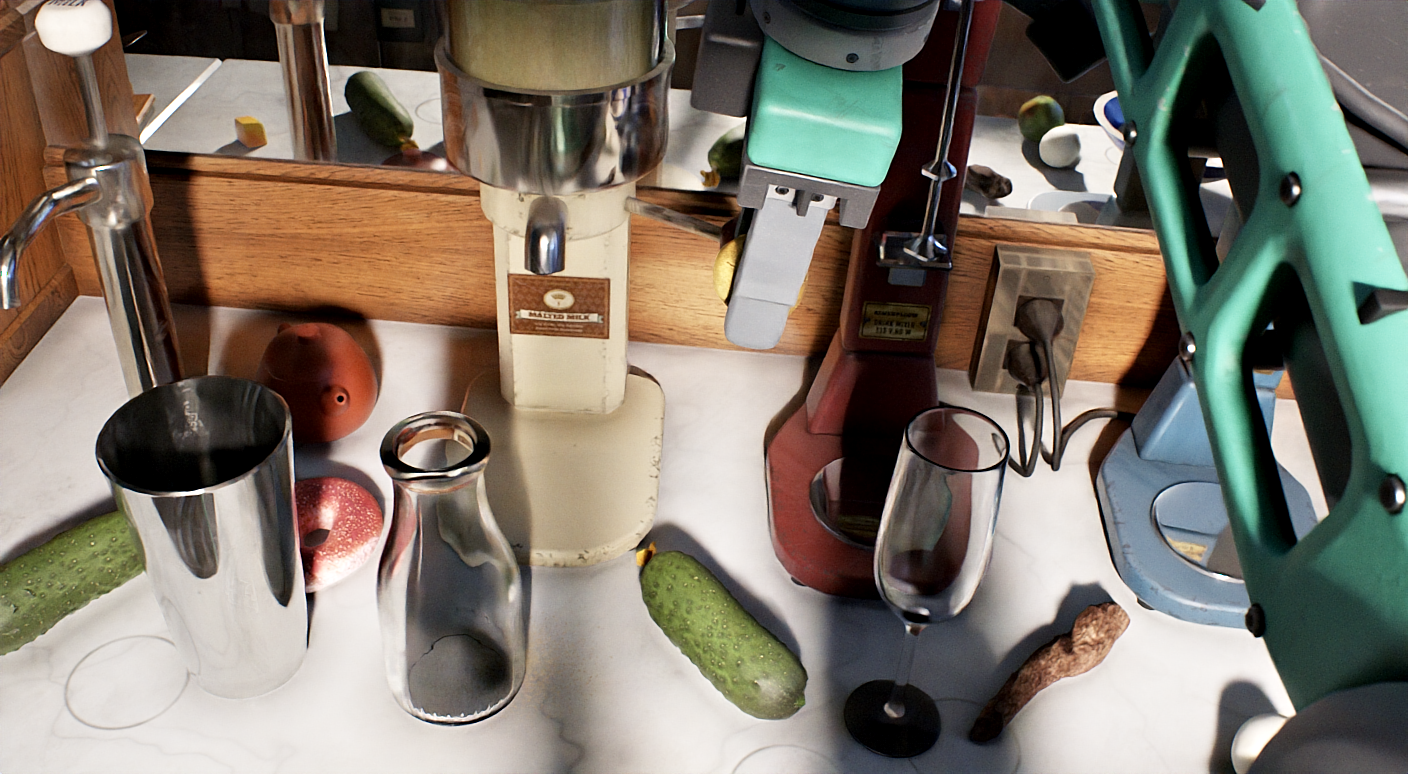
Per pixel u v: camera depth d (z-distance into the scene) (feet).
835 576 2.641
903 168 2.588
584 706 2.430
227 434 2.332
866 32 1.332
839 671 2.536
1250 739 2.303
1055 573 2.795
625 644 2.564
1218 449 0.734
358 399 2.979
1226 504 0.724
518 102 2.293
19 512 2.766
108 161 2.521
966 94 2.490
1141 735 2.436
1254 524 0.689
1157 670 2.575
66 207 2.406
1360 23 0.732
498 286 2.857
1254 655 2.620
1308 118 0.654
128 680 2.408
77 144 2.555
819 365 3.397
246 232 3.307
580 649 2.547
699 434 3.130
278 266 3.364
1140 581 2.687
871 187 1.402
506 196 2.536
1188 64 0.794
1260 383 2.830
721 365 3.372
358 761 2.294
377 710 2.392
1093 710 2.483
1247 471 0.707
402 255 3.315
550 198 2.500
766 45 1.391
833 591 2.662
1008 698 2.427
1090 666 2.523
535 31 2.247
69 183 2.451
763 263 1.611
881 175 1.382
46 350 3.266
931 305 2.780
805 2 1.319
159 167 3.235
